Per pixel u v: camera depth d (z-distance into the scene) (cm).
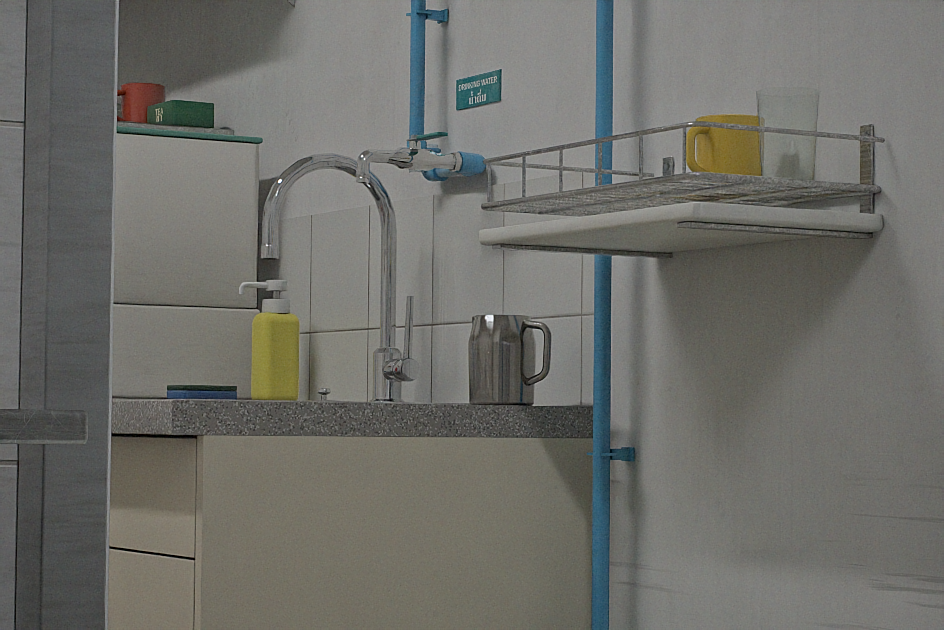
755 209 246.1
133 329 370.2
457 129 337.7
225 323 378.3
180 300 374.5
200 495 273.8
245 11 402.6
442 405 289.9
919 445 249.6
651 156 294.9
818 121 256.8
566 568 298.2
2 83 143.0
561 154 265.4
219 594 273.9
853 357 259.5
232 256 379.3
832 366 262.6
